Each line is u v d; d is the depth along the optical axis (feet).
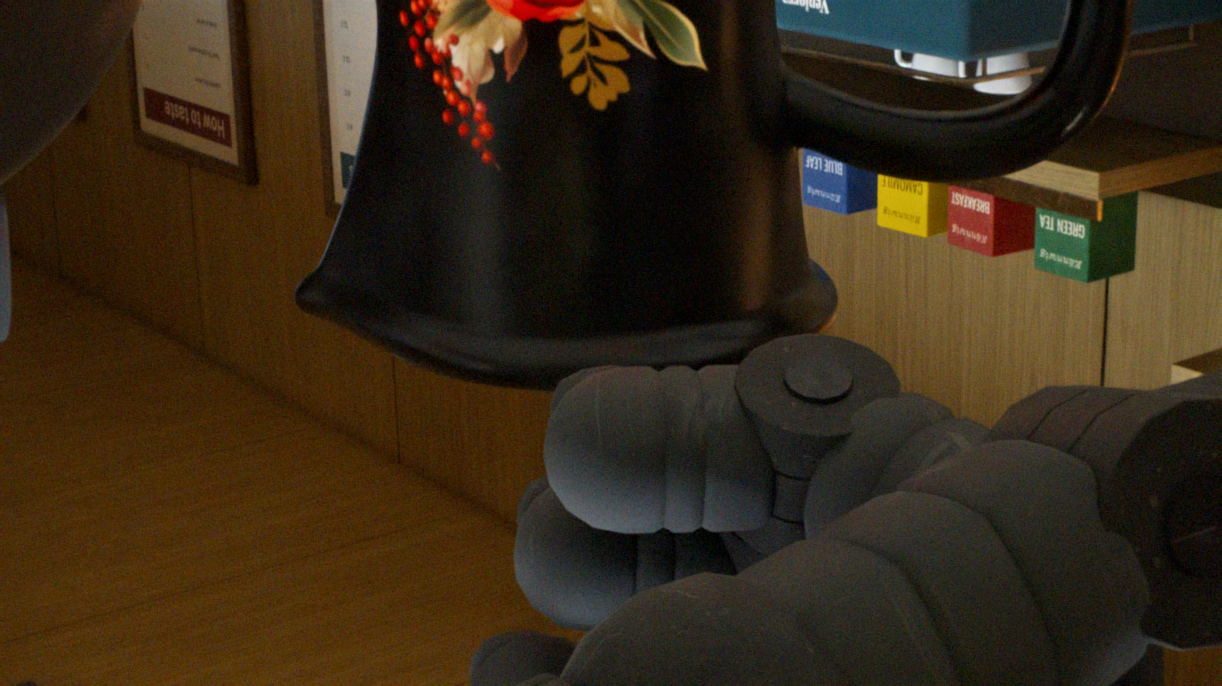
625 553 0.624
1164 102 8.035
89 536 12.826
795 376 0.589
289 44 13.981
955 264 9.227
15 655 11.259
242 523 12.970
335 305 1.015
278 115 14.320
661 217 0.918
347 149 13.467
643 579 0.625
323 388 14.585
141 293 16.984
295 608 11.767
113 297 17.514
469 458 13.103
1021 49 7.017
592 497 0.585
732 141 0.932
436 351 0.941
